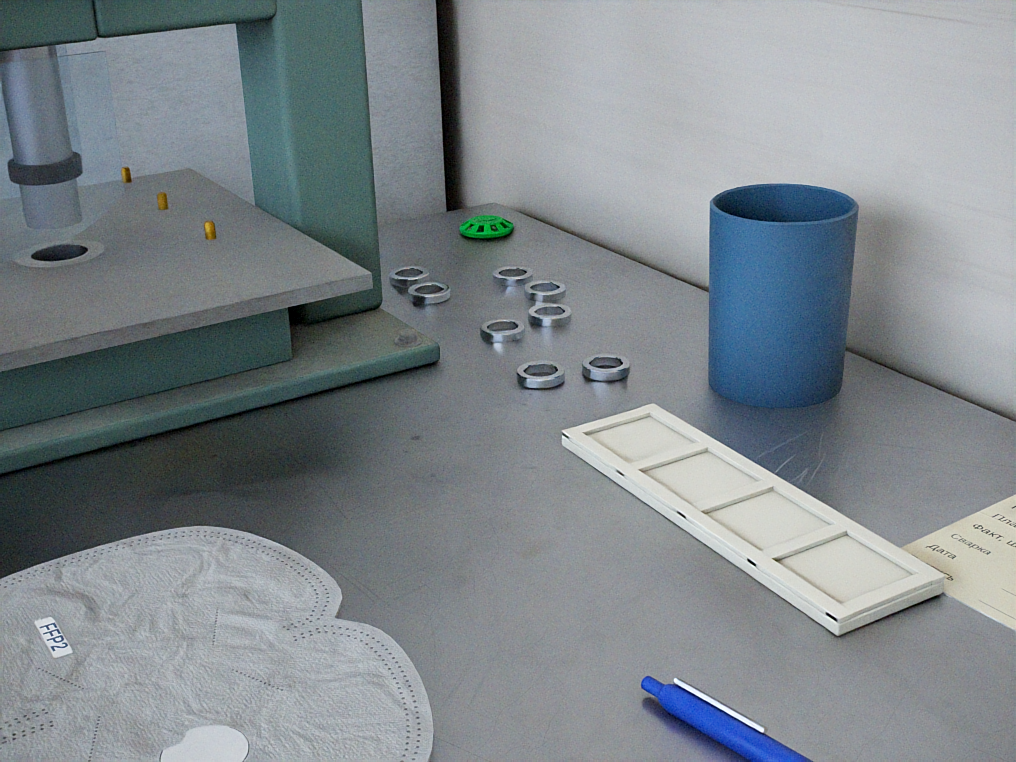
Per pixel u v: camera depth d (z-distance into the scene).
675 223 0.936
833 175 0.797
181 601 0.553
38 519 0.633
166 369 0.728
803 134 0.810
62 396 0.703
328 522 0.622
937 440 0.680
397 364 0.775
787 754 0.450
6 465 0.673
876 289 0.789
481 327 0.825
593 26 0.963
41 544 0.612
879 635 0.527
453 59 1.142
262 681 0.502
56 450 0.684
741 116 0.853
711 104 0.874
